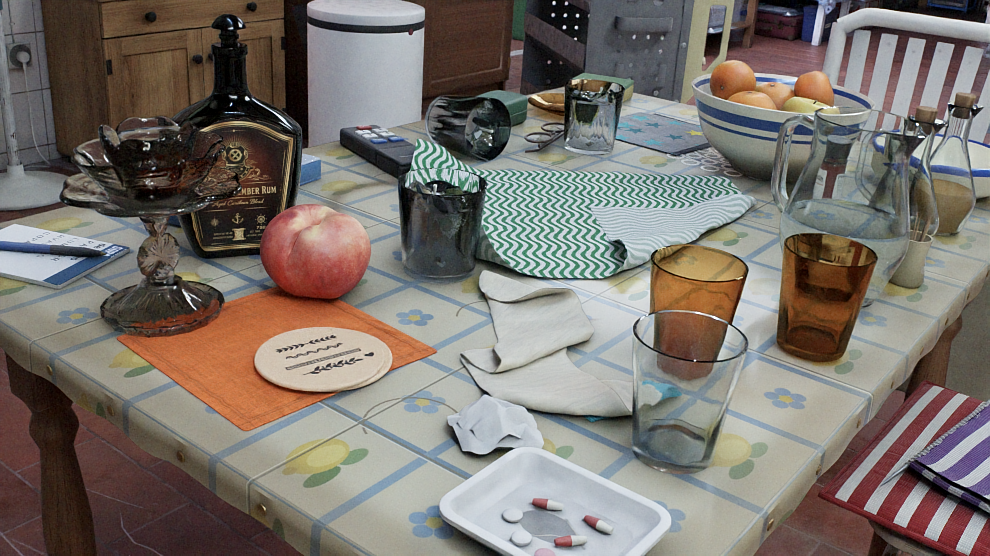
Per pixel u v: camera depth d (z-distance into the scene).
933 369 1.421
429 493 0.622
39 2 3.352
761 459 0.681
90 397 0.724
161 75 3.364
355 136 1.283
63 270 0.884
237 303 0.854
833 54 2.374
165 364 0.748
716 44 6.812
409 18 2.793
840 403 0.760
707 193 1.224
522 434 0.669
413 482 0.631
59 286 0.858
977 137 2.240
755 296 0.941
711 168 1.332
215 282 0.893
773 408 0.747
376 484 0.627
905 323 0.905
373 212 1.089
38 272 0.877
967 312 1.488
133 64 3.266
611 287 0.939
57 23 3.296
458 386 0.748
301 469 0.636
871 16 2.326
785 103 1.289
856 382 0.793
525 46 3.486
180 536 1.699
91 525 1.076
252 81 3.683
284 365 0.742
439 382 0.752
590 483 0.617
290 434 0.673
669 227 1.080
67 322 0.803
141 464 1.885
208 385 0.724
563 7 3.463
